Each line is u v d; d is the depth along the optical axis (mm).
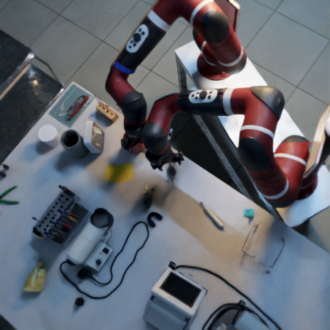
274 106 1103
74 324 1552
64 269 1623
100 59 2816
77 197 1671
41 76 2375
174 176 1702
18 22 2993
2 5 3062
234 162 2484
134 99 1367
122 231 1649
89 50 2848
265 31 2758
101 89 2738
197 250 1596
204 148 2532
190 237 1615
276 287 1524
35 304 1590
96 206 1694
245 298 1522
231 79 1960
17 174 1775
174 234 1625
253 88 1152
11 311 1590
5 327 2305
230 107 1203
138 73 2749
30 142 1818
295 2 2809
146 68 2756
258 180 1215
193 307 1206
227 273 1557
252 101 1130
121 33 2867
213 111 1250
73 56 2846
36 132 1831
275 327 1480
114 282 1588
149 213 1662
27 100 2332
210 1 1231
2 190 1758
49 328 1556
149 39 1339
